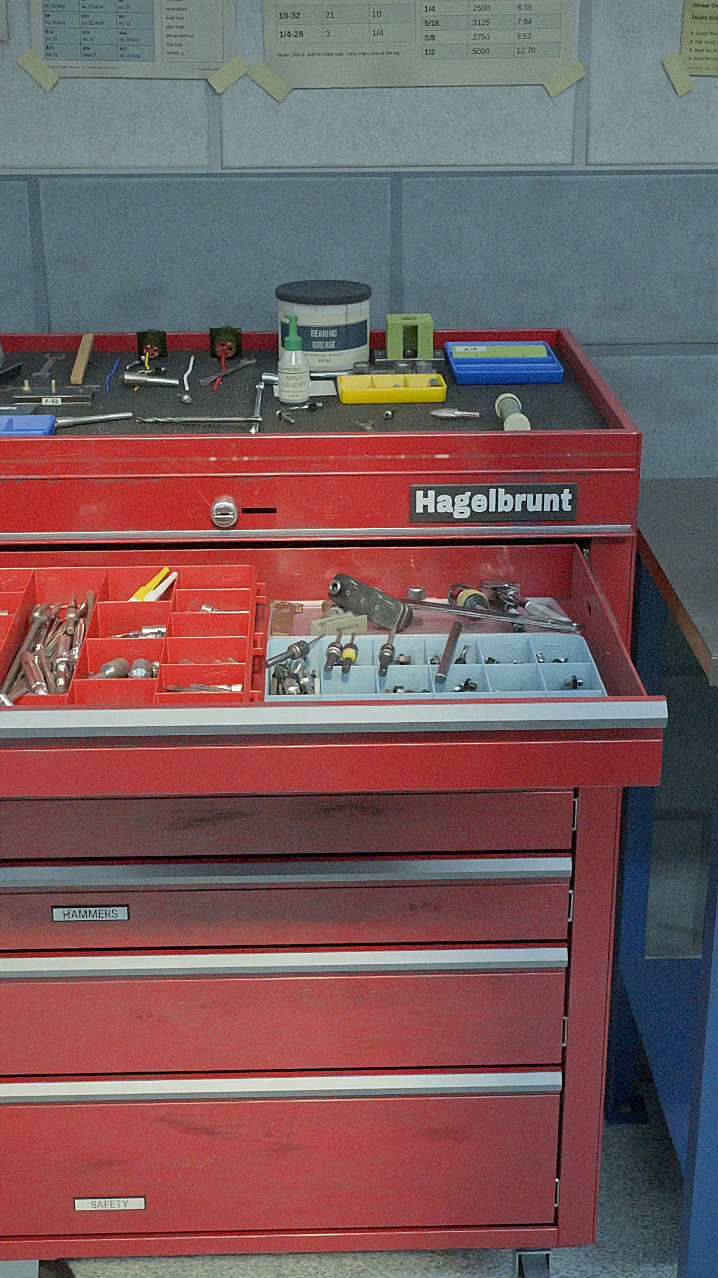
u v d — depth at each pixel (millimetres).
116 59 1899
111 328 2007
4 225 1963
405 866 1701
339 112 1928
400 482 1569
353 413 1704
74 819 1684
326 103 1924
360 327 1869
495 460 1564
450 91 1923
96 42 1892
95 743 1250
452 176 1958
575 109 1936
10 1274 1927
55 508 1569
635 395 2055
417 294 2003
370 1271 2063
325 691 1376
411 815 1693
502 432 1558
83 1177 1836
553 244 1988
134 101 1918
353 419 1682
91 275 1984
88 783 1259
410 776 1265
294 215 1968
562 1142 1836
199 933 1733
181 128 1930
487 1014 1778
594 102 1932
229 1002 1763
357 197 1963
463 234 1980
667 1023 2145
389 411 1680
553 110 1934
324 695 1318
